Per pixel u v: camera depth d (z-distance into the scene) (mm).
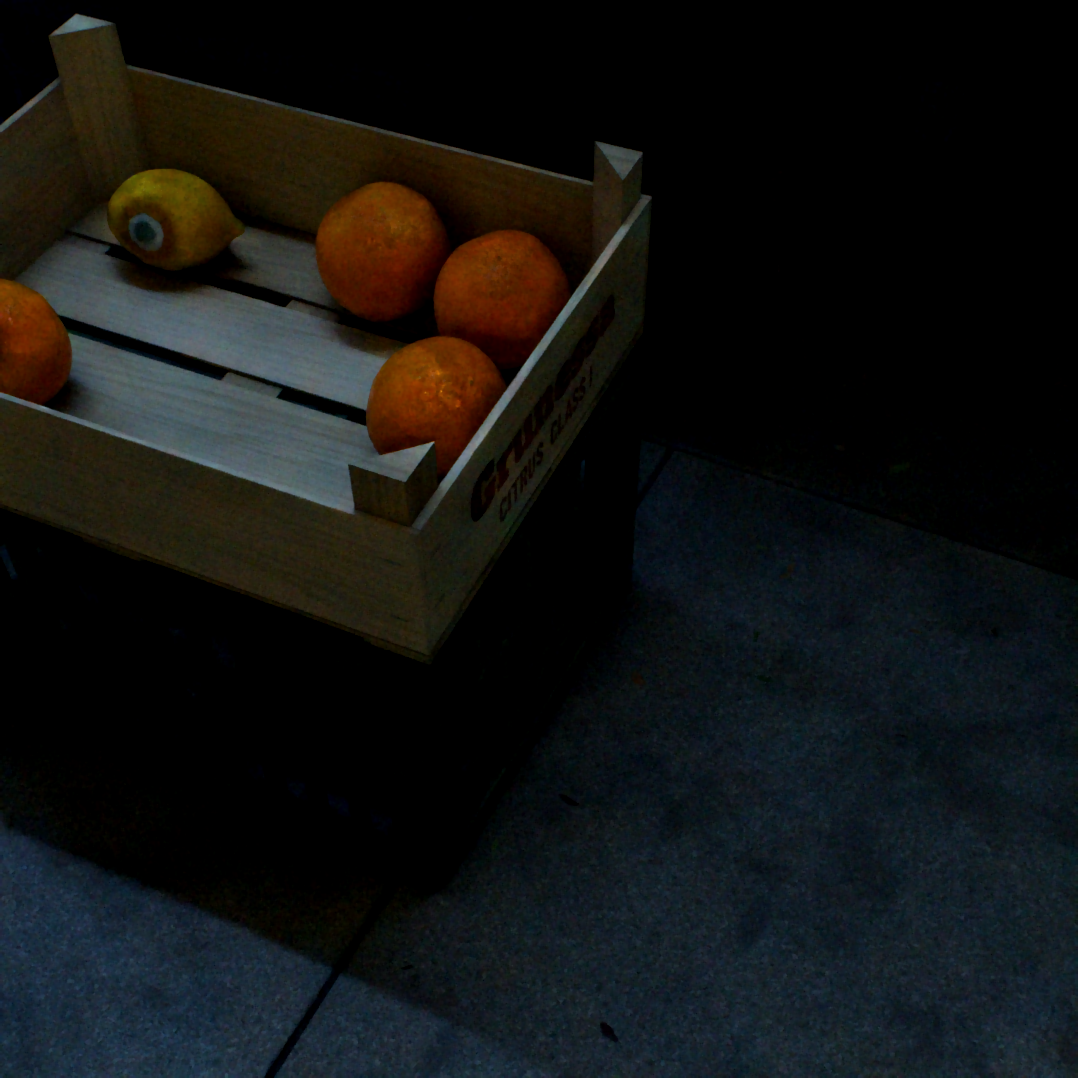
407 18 1543
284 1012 913
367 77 1176
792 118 1517
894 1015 905
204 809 1006
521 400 782
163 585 841
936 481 1189
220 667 895
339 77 1187
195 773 1000
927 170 1209
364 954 936
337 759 1030
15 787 1020
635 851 980
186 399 910
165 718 1054
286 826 994
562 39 1089
